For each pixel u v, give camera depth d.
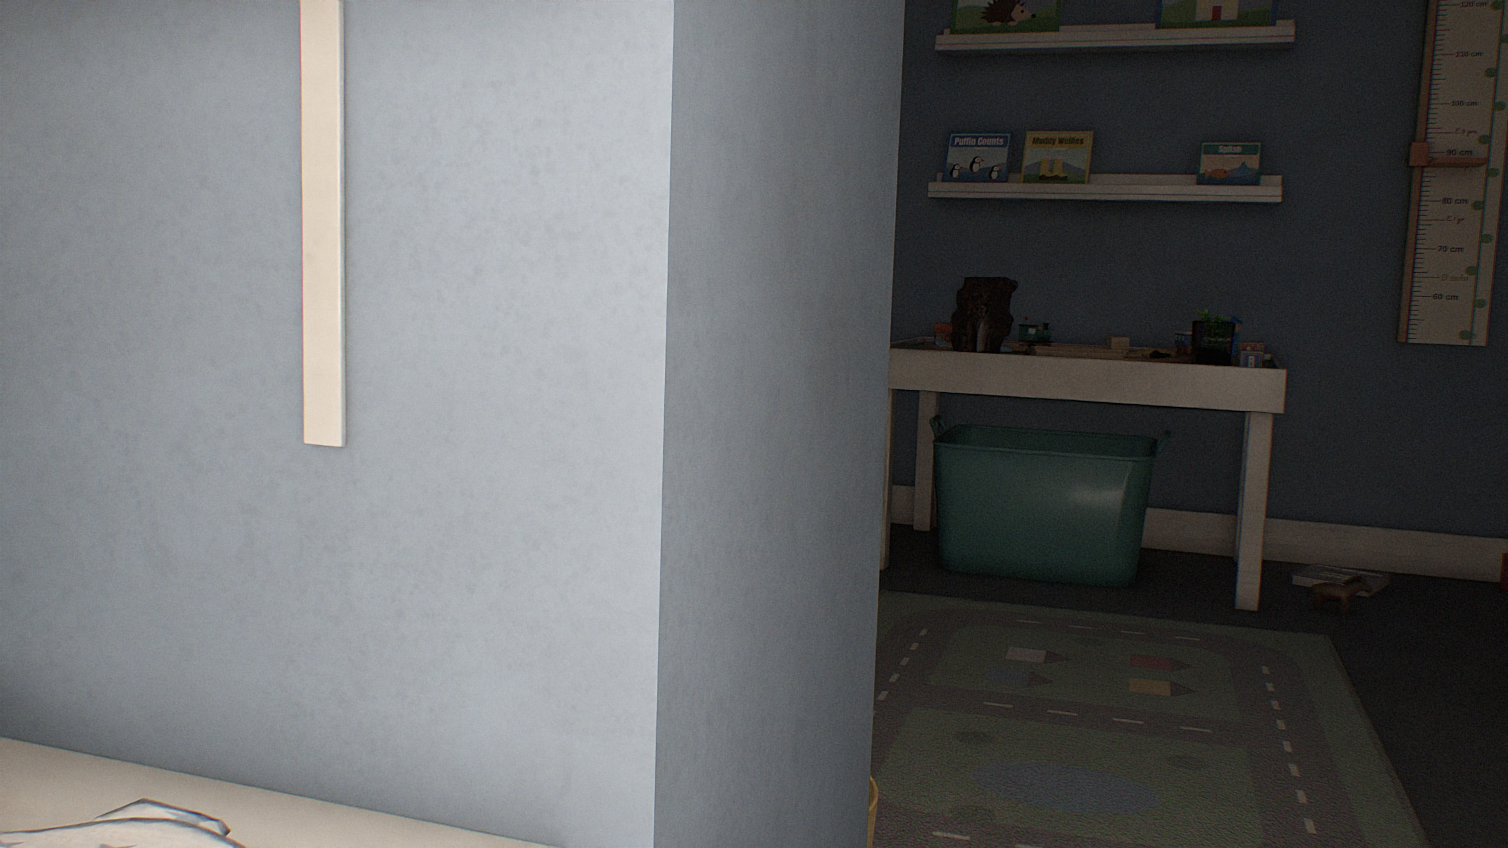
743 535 0.573
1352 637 2.355
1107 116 3.008
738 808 0.593
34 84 0.565
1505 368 2.791
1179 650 2.218
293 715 0.553
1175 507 3.047
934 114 3.140
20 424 0.587
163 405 0.559
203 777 0.570
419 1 0.498
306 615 0.545
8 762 0.579
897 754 1.704
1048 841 1.459
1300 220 2.895
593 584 0.499
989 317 2.662
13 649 0.603
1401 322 2.833
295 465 0.539
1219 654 2.202
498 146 0.493
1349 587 2.504
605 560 0.496
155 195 0.549
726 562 0.556
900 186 3.185
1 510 0.597
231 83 0.531
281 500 0.544
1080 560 2.667
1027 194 2.989
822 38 0.629
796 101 0.599
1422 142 2.774
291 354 0.534
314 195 0.518
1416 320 2.828
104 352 0.567
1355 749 1.776
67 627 0.591
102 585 0.581
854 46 0.681
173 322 0.553
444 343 0.510
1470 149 2.761
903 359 2.679
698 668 0.533
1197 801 1.583
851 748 0.781
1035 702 1.927
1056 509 2.663
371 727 0.540
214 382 0.549
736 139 0.531
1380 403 2.879
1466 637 2.380
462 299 0.505
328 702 0.546
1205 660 2.165
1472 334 2.794
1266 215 2.917
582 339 0.490
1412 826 1.531
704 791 0.550
